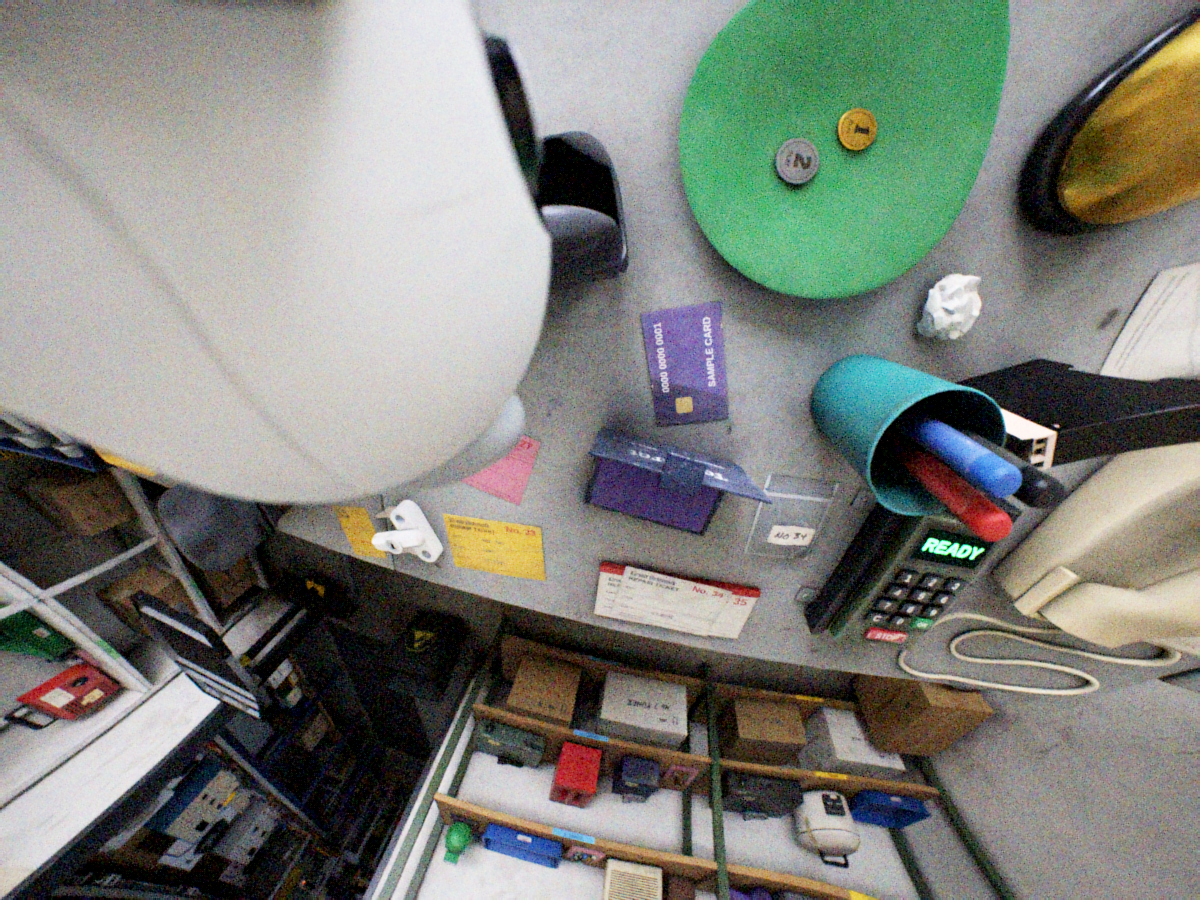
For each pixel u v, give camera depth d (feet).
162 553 4.710
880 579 0.865
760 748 4.926
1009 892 3.393
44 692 3.944
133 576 4.765
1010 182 0.559
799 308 0.743
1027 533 0.856
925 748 4.215
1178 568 0.711
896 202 0.604
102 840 3.750
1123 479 0.696
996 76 0.474
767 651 1.216
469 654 6.791
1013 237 0.594
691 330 0.802
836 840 3.778
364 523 1.275
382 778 12.108
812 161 0.604
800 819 4.156
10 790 3.791
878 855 4.287
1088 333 0.635
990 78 0.477
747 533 1.012
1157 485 0.656
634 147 0.665
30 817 3.727
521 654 5.792
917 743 4.178
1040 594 0.776
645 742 5.037
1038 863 3.271
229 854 6.555
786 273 0.680
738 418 0.874
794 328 0.763
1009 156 0.545
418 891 3.539
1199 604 0.618
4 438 1.450
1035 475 0.389
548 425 0.970
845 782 4.182
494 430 0.299
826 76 0.542
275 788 6.409
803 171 0.615
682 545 1.068
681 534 1.051
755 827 4.526
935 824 4.081
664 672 5.484
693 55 0.575
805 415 0.840
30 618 3.595
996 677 1.116
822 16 0.493
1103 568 0.741
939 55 0.486
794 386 0.816
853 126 0.563
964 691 3.930
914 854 4.231
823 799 4.132
